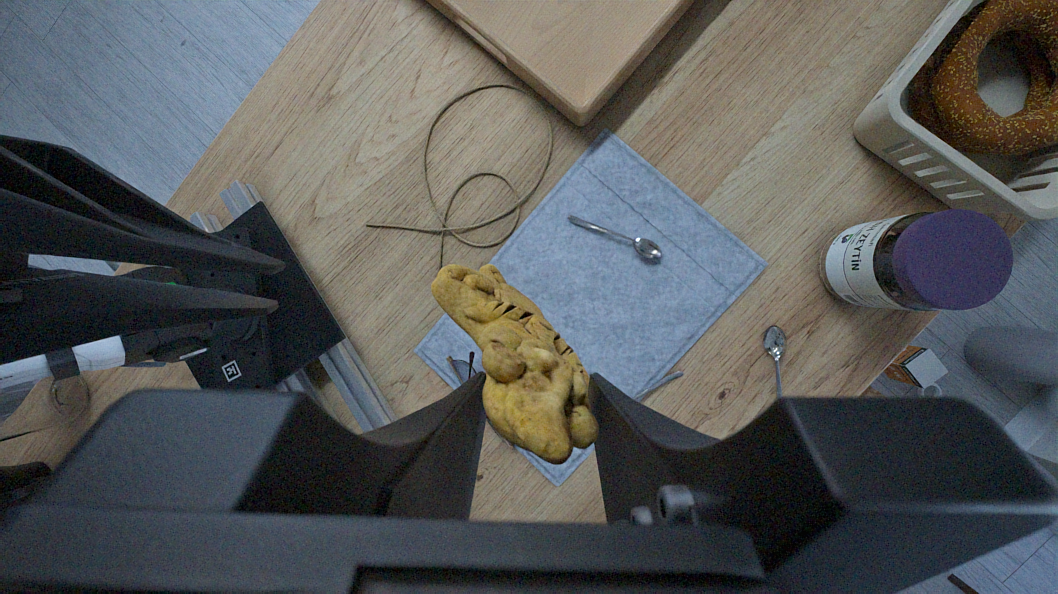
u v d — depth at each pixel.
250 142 0.535
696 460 0.059
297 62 0.526
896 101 0.373
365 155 0.517
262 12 1.340
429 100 0.506
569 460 0.489
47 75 1.441
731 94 0.465
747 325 0.467
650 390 0.472
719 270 0.467
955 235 0.328
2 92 1.465
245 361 0.488
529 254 0.492
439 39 0.504
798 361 0.461
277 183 0.531
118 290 0.128
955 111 0.390
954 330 1.115
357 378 0.490
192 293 0.140
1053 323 1.086
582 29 0.478
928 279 0.331
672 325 0.474
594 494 0.489
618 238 0.480
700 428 0.474
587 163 0.483
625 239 0.479
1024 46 0.412
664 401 0.478
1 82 1.465
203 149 1.370
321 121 0.523
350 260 0.521
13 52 1.457
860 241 0.390
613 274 0.481
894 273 0.347
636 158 0.476
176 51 1.378
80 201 0.115
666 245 0.473
